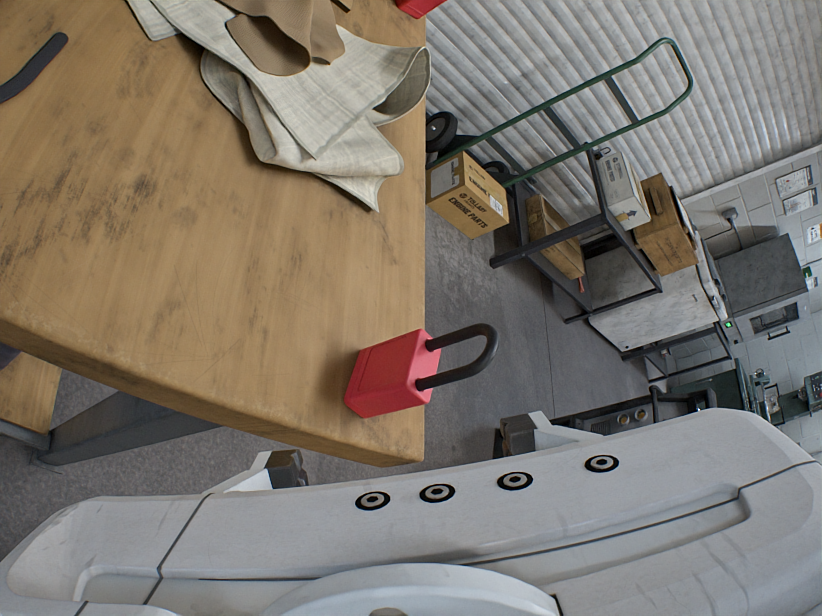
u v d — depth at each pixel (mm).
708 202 3029
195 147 252
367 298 324
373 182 361
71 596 79
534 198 2555
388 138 400
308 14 319
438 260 2132
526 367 2441
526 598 69
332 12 383
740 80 2125
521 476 118
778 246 3170
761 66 2023
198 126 257
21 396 671
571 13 1922
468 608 67
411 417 320
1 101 162
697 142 2530
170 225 228
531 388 2417
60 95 191
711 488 96
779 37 1848
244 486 151
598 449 124
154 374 201
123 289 200
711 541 78
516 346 2425
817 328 4282
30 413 676
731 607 63
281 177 296
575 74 2199
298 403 257
